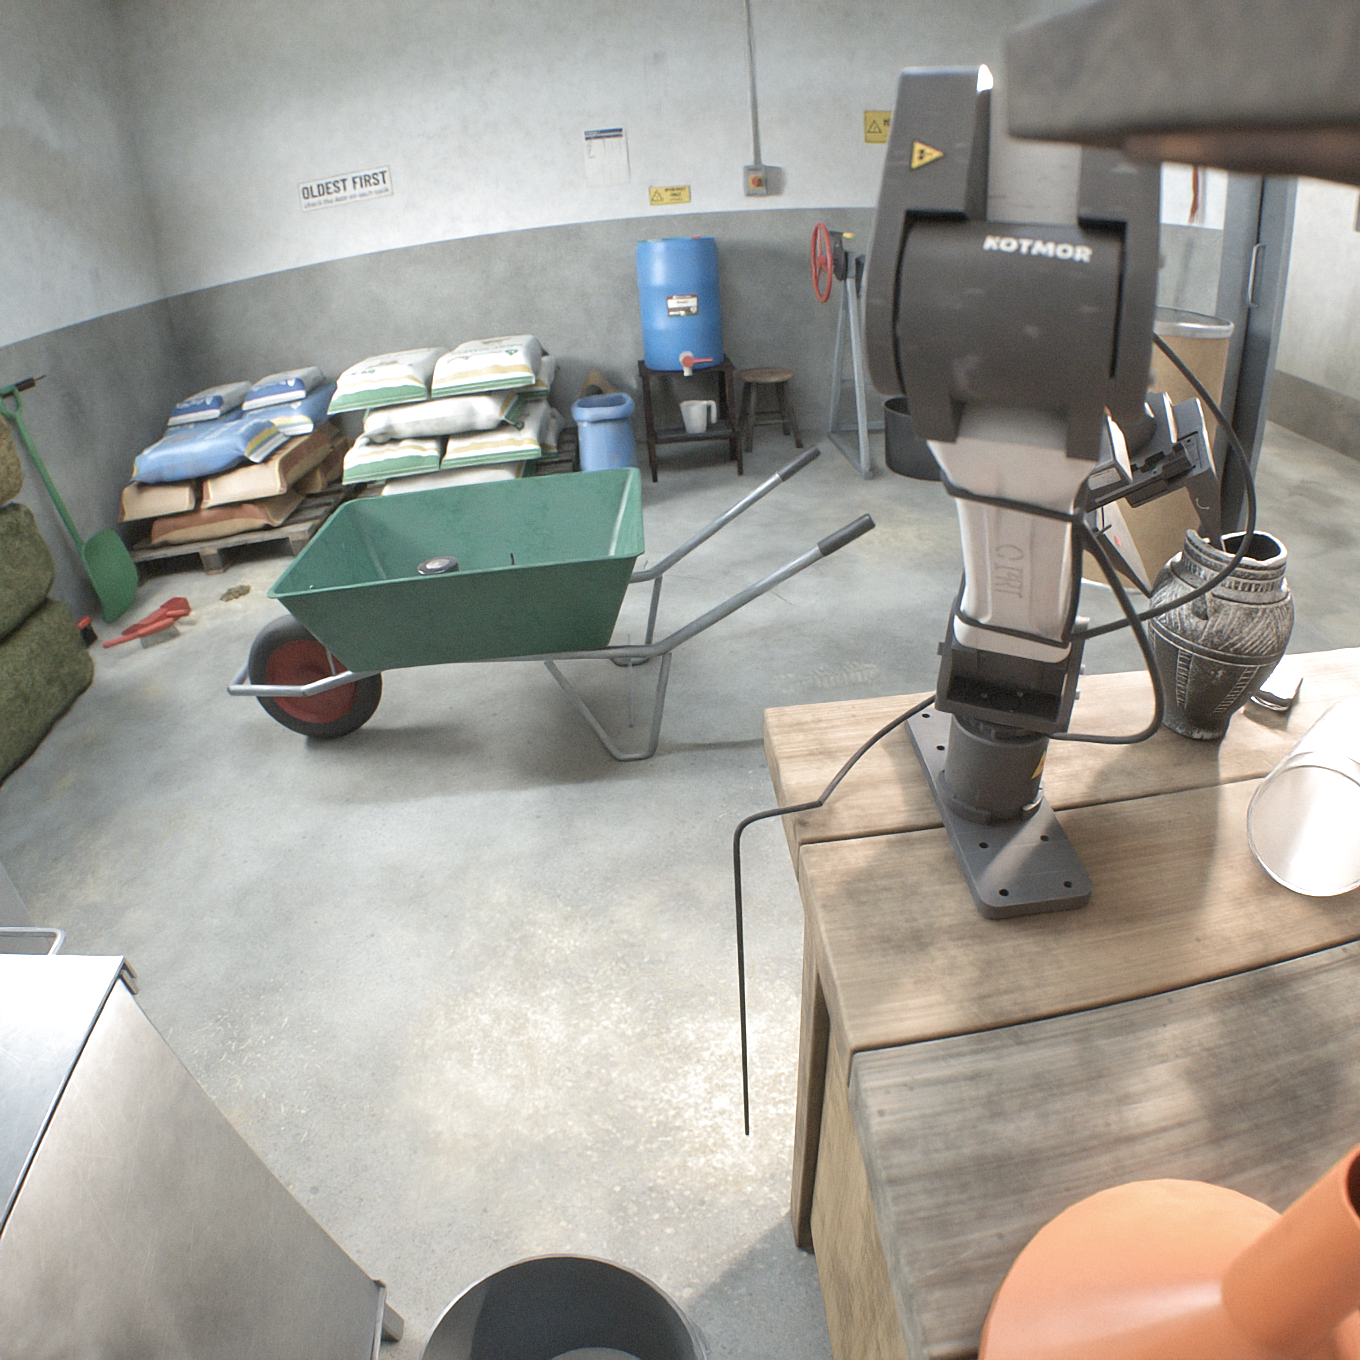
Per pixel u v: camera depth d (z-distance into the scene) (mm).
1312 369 4143
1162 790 522
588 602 1770
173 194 3476
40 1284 384
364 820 1888
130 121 3220
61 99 2662
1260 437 2631
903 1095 358
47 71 2530
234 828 1881
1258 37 66
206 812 1939
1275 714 581
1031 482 291
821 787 556
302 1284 721
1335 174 75
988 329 230
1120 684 634
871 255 240
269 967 1506
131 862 1782
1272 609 481
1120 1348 204
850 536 1708
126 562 3109
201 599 3138
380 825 1870
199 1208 586
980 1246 292
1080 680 644
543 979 1472
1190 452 478
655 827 1815
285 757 2129
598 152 3630
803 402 4401
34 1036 496
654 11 3277
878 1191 334
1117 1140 322
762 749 2029
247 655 2665
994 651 448
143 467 3111
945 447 291
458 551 2206
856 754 557
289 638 2000
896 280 240
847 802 541
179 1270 533
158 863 1777
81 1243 434
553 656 1907
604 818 1851
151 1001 1424
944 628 2480
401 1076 1297
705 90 3503
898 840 508
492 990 1455
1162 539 2496
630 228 3851
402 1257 1023
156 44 3048
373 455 3243
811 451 2147
